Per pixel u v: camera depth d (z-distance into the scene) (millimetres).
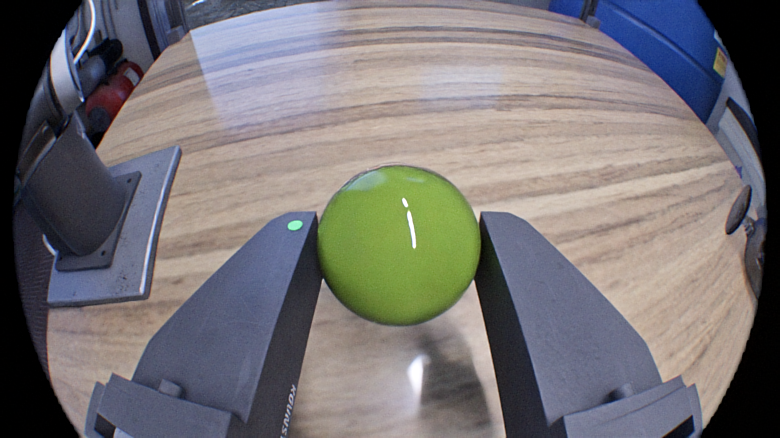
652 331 147
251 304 69
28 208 97
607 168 236
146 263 156
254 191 205
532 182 219
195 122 256
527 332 61
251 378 53
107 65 939
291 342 74
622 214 204
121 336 135
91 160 136
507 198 208
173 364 53
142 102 290
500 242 87
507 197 209
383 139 239
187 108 272
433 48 352
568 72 350
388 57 330
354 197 84
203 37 410
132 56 1208
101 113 985
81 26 757
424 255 77
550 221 198
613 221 200
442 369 142
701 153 284
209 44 384
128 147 238
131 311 145
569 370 52
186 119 260
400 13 442
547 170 228
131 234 167
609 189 220
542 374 52
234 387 51
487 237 92
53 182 101
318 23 408
